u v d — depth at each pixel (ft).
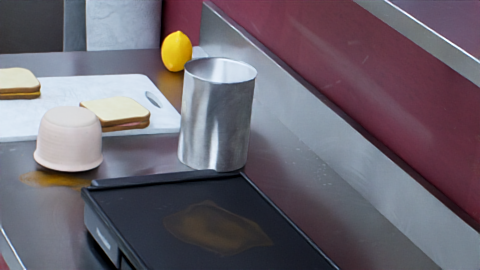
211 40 9.537
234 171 7.888
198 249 6.468
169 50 9.078
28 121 8.039
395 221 7.513
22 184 7.354
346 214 7.574
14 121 8.011
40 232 6.888
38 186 7.359
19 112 8.142
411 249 7.293
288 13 8.639
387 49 7.603
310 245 6.656
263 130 8.505
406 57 7.433
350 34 7.958
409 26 5.839
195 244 6.509
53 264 6.611
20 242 6.764
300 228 6.777
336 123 8.022
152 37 10.388
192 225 6.686
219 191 7.079
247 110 7.801
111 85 8.740
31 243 6.771
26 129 7.930
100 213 6.637
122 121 8.076
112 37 10.291
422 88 7.314
